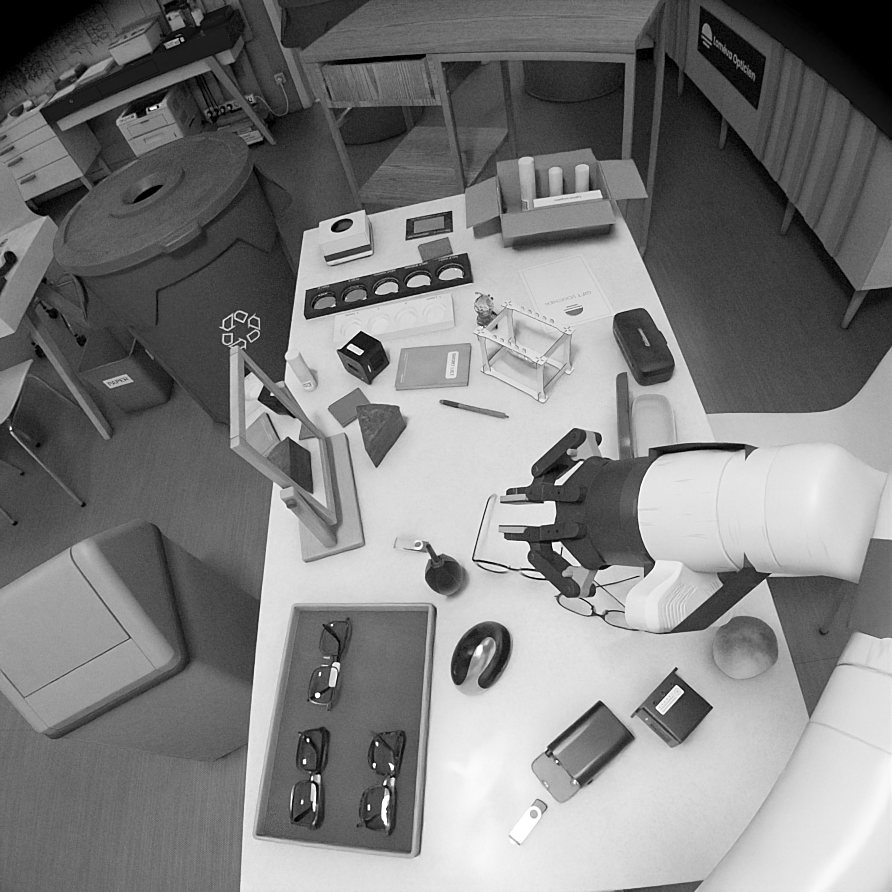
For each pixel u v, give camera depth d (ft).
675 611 1.013
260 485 6.546
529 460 3.053
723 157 7.891
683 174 7.838
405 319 3.794
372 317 3.824
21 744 5.535
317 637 2.777
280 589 2.983
